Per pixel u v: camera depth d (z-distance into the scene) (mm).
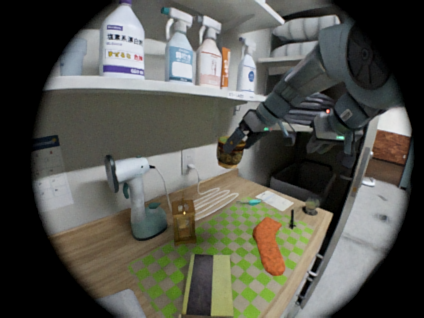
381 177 3483
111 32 295
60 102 370
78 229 452
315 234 570
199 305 320
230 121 886
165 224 552
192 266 414
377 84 109
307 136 1744
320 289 1149
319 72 220
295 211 705
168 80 428
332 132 318
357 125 265
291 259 466
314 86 259
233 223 613
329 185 1277
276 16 570
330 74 186
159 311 310
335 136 327
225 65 575
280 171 1493
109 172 395
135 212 482
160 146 626
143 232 491
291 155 1746
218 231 569
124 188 450
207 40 482
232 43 753
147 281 376
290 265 446
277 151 1445
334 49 165
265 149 1268
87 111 426
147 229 495
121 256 437
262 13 547
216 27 485
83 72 391
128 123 520
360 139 1408
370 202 2424
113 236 503
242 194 820
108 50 304
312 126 363
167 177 684
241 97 537
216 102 758
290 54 850
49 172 384
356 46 119
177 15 388
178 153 694
